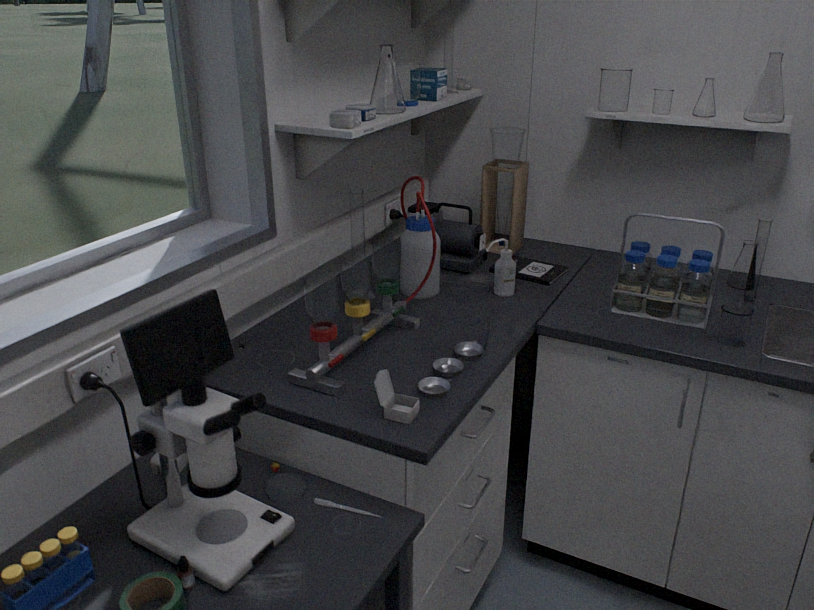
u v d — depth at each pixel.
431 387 1.646
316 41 1.957
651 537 2.070
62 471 1.472
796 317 2.048
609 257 2.423
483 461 1.882
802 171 2.117
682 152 2.254
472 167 2.612
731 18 2.058
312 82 1.976
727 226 2.273
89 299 1.490
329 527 1.440
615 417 1.980
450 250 2.312
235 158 1.890
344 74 2.108
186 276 1.678
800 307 2.048
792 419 1.752
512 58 2.397
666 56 2.174
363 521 1.456
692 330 1.914
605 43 2.242
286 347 1.830
